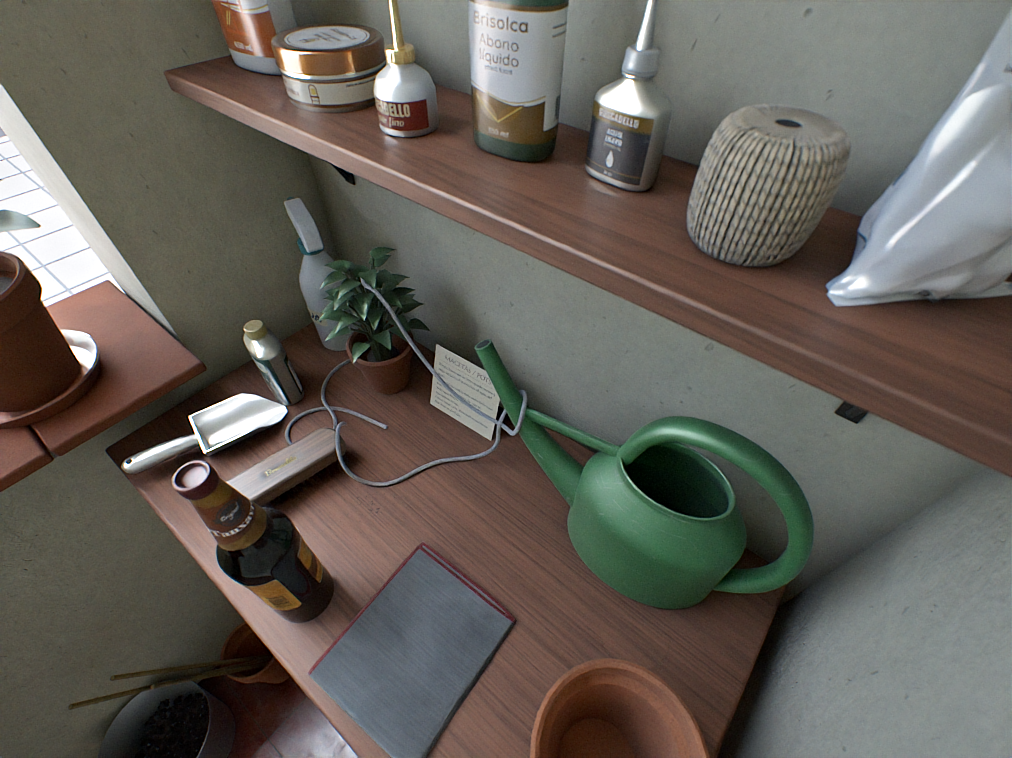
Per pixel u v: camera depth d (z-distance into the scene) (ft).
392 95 1.264
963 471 1.301
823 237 1.033
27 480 2.147
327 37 1.432
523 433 1.821
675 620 1.782
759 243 0.892
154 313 2.400
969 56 0.858
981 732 0.808
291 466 2.020
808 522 1.295
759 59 1.050
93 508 2.455
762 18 1.006
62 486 2.279
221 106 1.569
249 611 1.782
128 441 2.269
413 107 1.285
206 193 2.147
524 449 2.270
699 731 1.235
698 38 1.098
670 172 1.225
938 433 0.744
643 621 1.778
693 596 1.692
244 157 2.199
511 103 1.145
